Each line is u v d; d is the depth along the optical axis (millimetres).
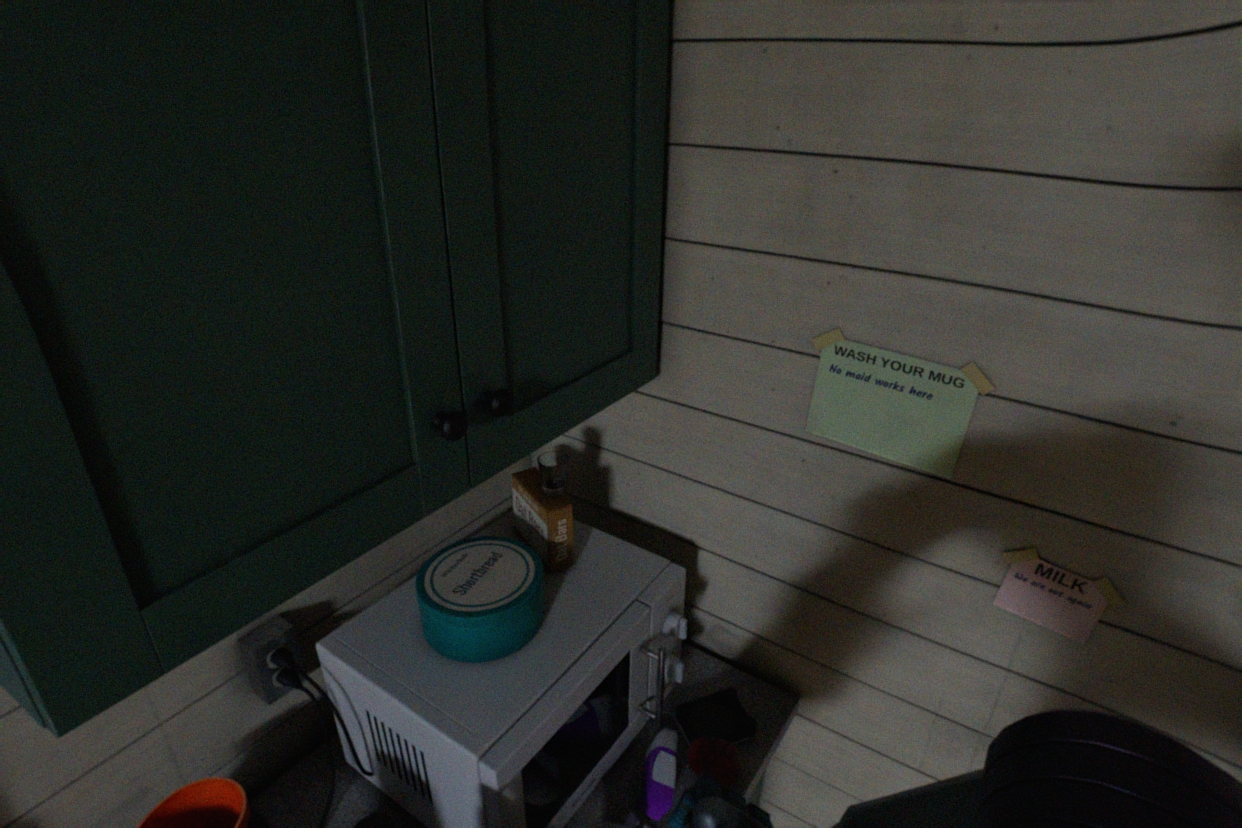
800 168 933
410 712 876
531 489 1133
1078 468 862
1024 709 1017
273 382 593
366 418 686
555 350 916
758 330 1053
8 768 786
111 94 442
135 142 459
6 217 417
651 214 1016
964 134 808
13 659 487
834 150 899
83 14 425
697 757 1065
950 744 1113
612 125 899
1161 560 841
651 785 1006
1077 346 817
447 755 857
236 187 525
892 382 961
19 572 460
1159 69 689
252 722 1029
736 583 1256
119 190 458
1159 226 730
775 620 1234
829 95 879
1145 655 891
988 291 854
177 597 556
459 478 810
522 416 879
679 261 1089
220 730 984
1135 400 799
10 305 421
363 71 588
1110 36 700
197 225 508
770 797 1406
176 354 518
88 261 453
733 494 1192
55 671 494
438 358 735
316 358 623
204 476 561
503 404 793
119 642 524
